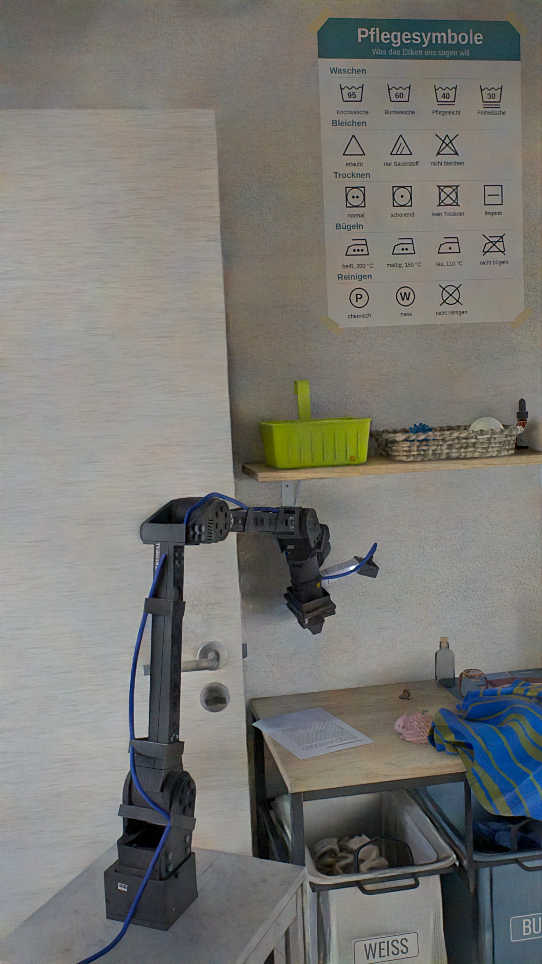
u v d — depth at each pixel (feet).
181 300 5.420
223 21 5.926
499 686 6.260
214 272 5.433
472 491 6.531
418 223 6.274
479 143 6.295
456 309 6.366
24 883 5.616
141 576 5.541
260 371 6.179
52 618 5.487
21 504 5.398
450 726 5.266
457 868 5.348
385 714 5.916
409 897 5.401
